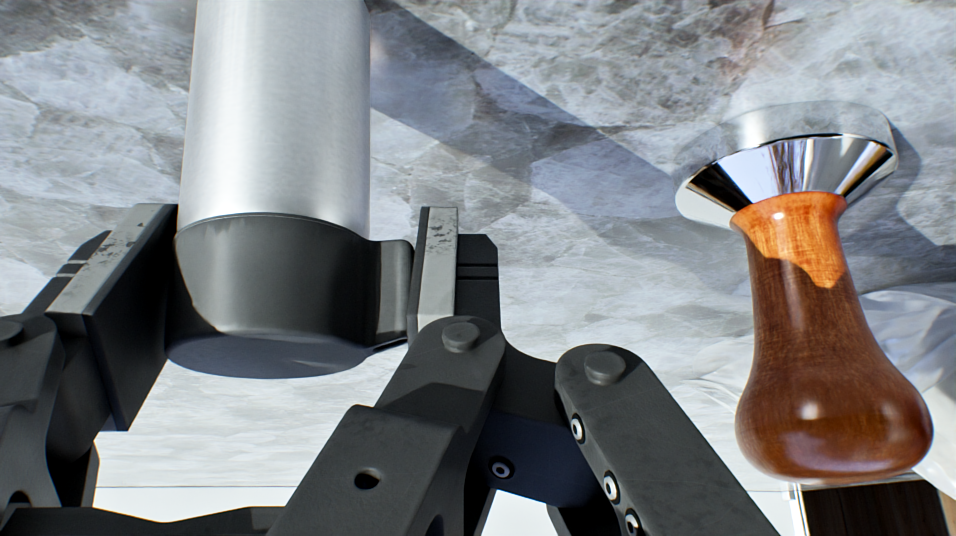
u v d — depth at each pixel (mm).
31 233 257
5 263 280
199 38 142
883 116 205
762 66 183
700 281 329
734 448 883
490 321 115
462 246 134
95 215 246
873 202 259
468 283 124
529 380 104
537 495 104
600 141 213
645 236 279
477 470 105
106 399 117
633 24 167
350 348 128
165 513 1017
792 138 195
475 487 107
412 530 72
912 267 322
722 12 164
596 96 192
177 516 1023
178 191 232
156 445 693
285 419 602
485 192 240
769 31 171
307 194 128
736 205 213
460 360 99
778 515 1555
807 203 205
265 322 118
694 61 180
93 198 235
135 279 123
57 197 233
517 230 269
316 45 138
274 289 120
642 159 224
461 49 172
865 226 278
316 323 121
